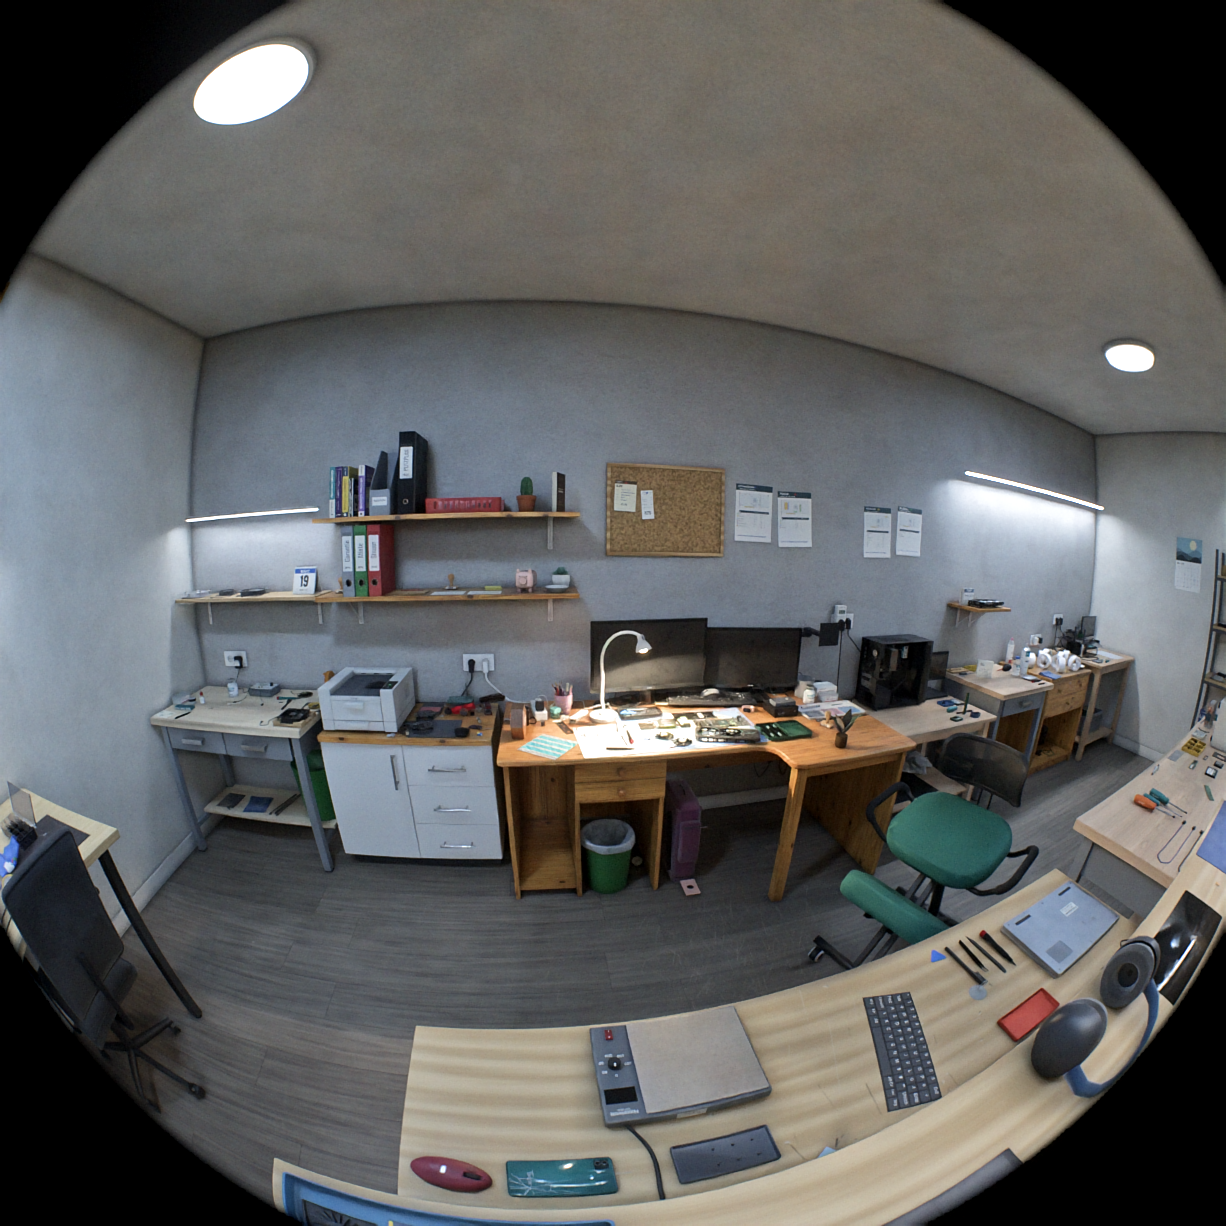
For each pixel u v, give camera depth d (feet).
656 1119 1.492
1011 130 1.645
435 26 1.485
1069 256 3.063
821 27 1.394
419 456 6.595
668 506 7.844
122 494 4.672
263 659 7.190
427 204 4.070
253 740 5.732
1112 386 5.971
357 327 6.586
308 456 6.821
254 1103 2.001
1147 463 7.582
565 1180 1.120
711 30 1.707
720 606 8.280
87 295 2.693
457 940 5.304
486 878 6.676
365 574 6.449
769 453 7.989
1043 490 8.692
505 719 6.950
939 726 7.288
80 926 1.462
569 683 8.089
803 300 6.486
